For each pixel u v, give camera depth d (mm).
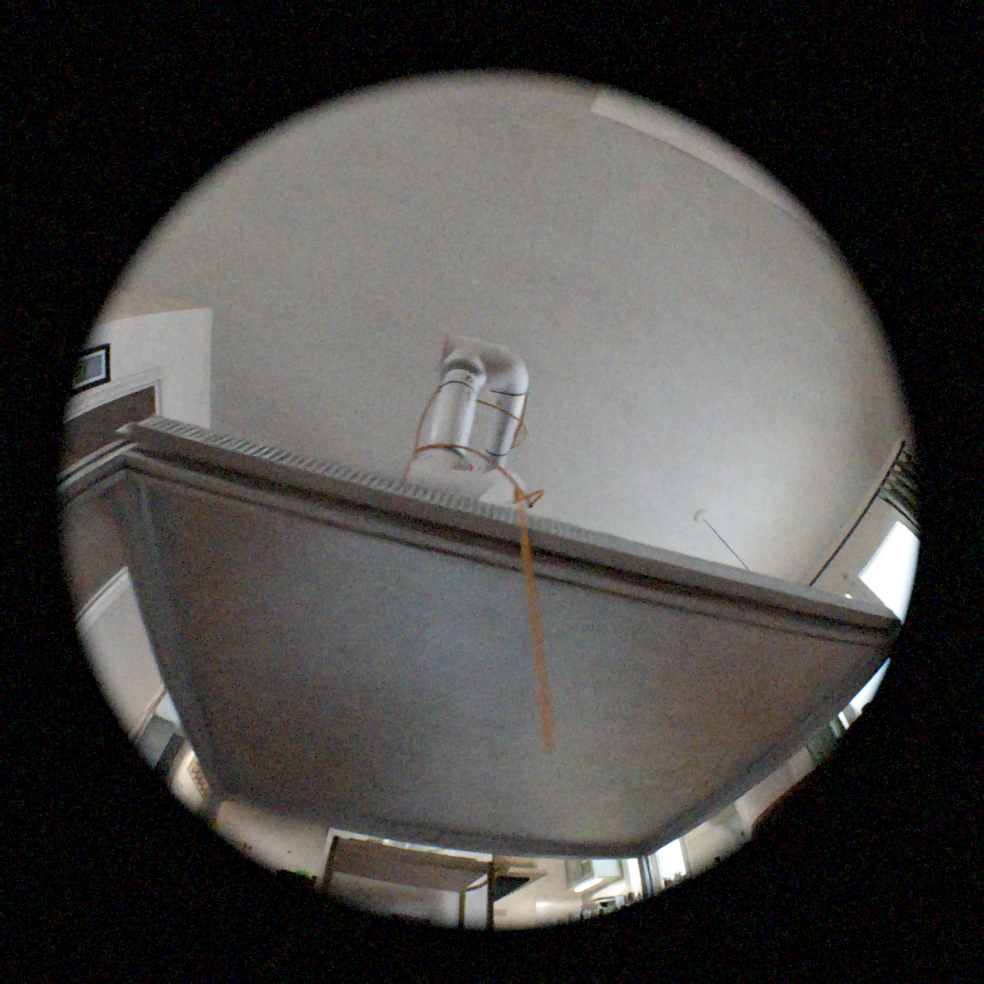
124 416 2186
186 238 1708
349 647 678
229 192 1613
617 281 1821
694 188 1593
